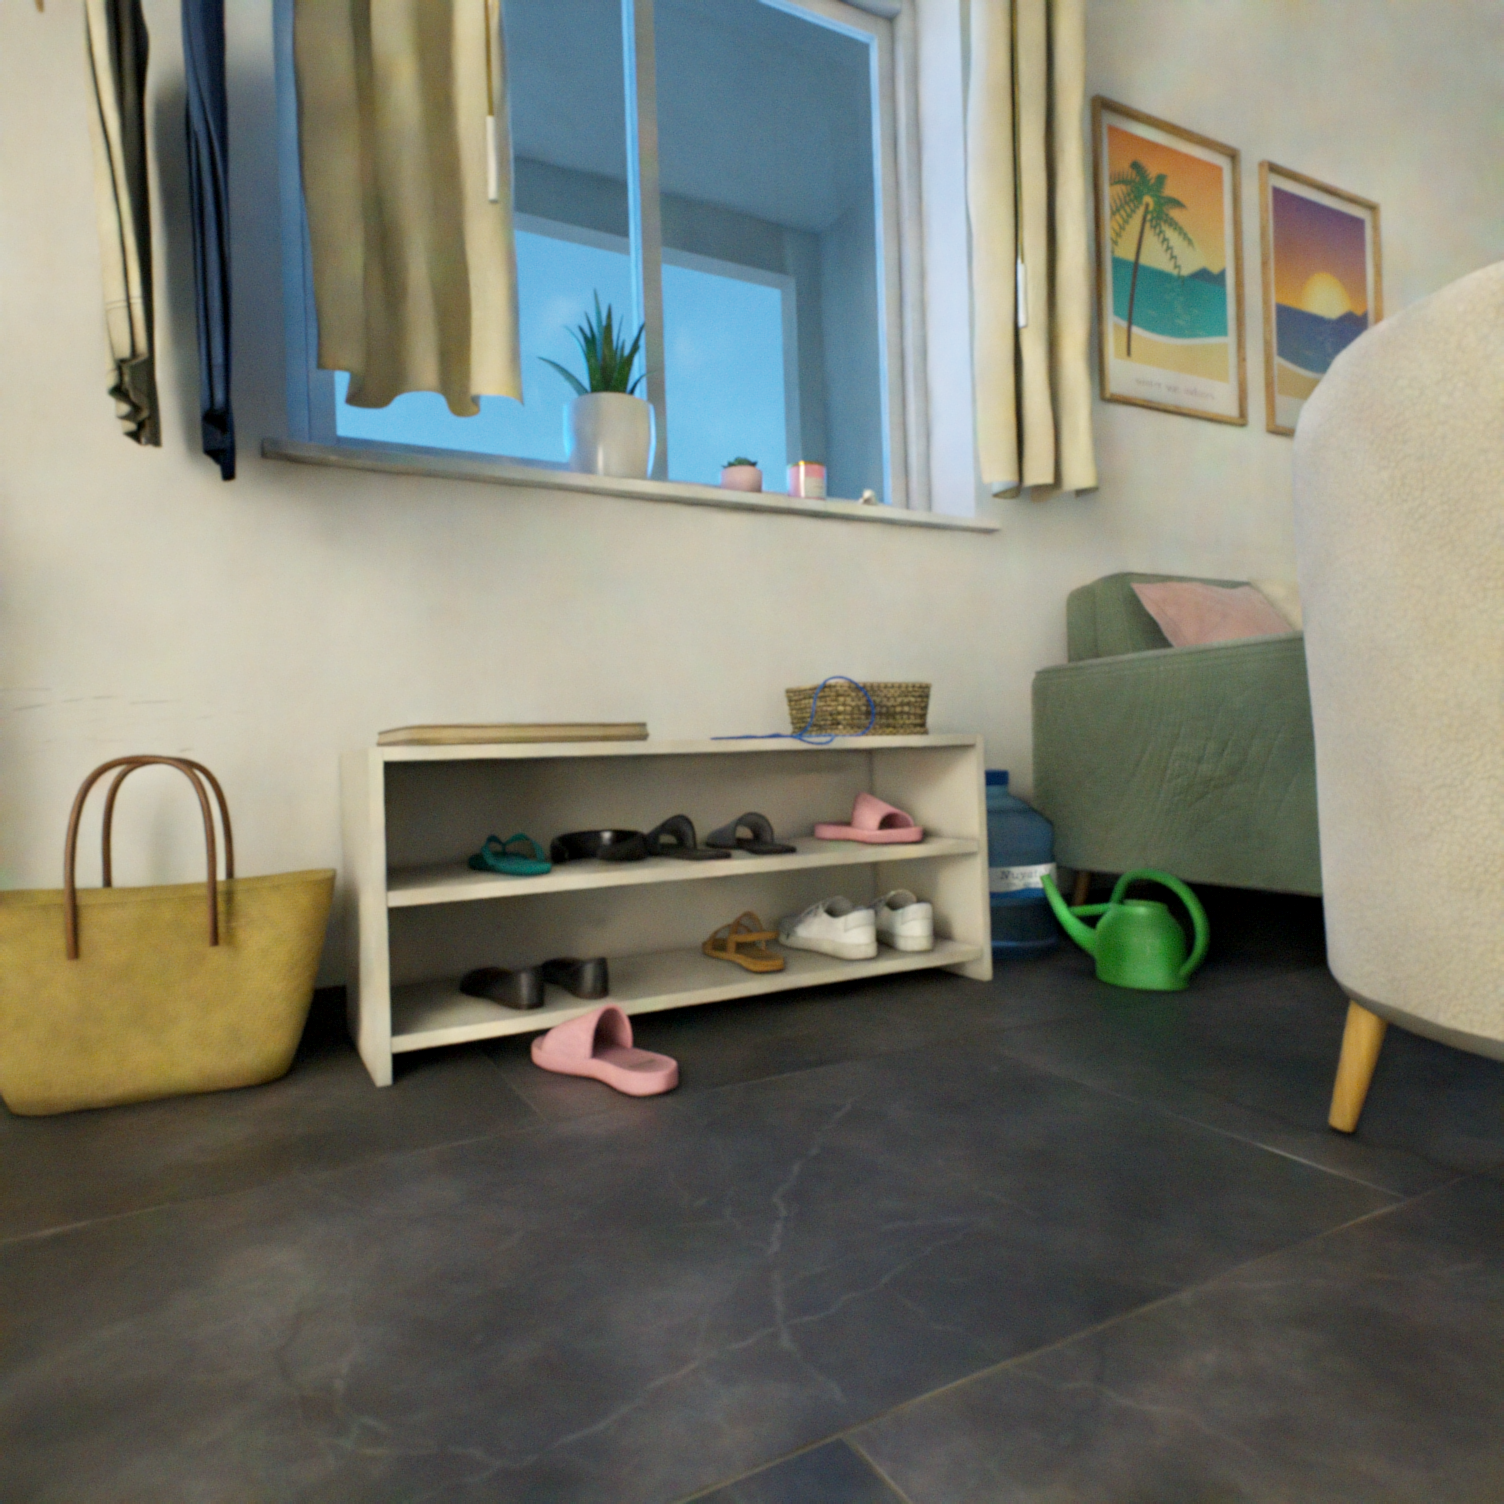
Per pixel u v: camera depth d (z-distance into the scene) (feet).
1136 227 8.183
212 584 4.982
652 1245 2.762
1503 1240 2.664
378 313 4.982
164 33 4.954
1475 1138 3.337
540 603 5.766
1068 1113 3.658
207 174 3.610
